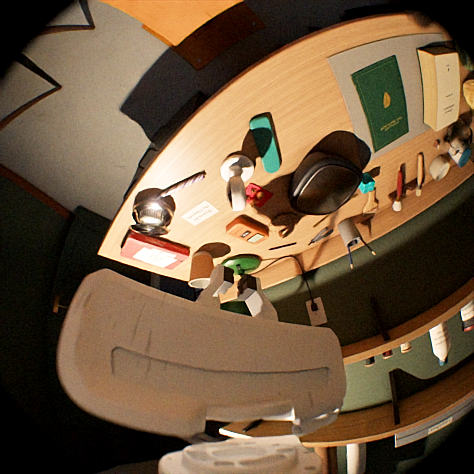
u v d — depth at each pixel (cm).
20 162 59.4
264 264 81.4
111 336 5.6
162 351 6.5
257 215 50.5
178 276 79.1
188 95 82.6
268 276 83.7
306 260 74.4
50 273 93.8
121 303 7.0
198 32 48.3
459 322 23.8
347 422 30.7
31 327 55.4
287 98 23.9
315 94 23.1
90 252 126.0
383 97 21.0
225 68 71.7
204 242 58.0
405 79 15.7
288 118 27.3
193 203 42.5
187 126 26.2
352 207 53.8
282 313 75.3
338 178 33.7
